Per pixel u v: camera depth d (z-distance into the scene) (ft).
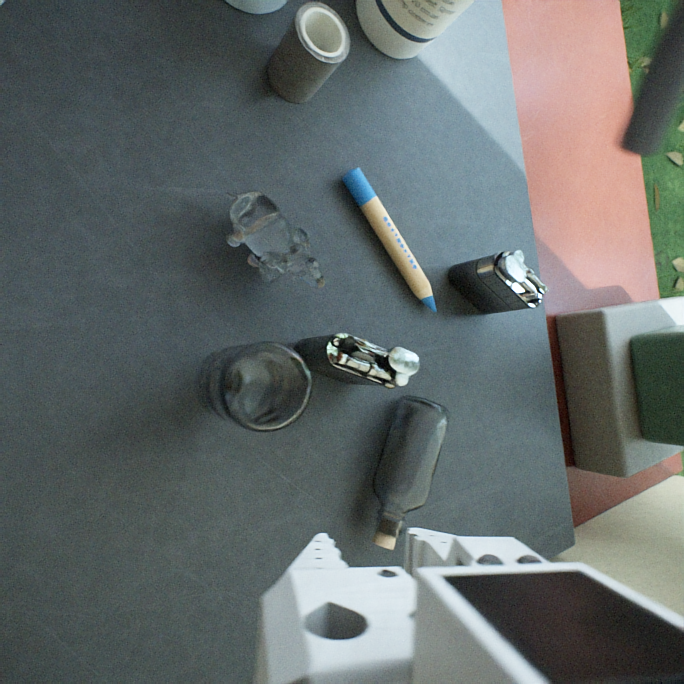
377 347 0.931
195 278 0.928
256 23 1.030
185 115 0.940
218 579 0.910
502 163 1.393
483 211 1.339
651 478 1.902
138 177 0.888
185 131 0.937
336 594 0.311
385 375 0.902
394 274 1.168
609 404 1.509
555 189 1.718
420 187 1.229
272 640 0.279
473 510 1.244
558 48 1.787
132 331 0.865
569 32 1.830
